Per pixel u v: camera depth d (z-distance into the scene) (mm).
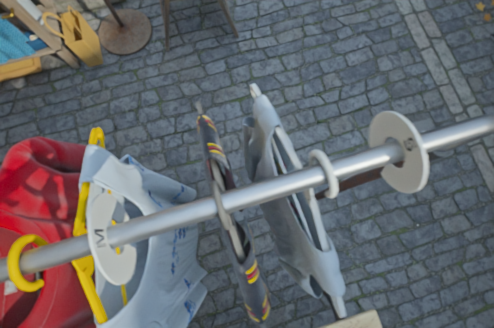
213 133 442
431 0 2115
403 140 277
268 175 500
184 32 2038
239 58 1992
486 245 1710
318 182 277
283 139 410
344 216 1744
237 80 1952
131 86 1937
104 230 259
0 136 1849
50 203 496
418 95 1933
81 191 396
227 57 2003
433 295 1641
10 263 247
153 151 1832
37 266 257
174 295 592
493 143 1859
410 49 2021
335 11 2086
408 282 1661
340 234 1719
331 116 1895
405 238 1715
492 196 1781
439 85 1960
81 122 1875
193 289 848
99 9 2080
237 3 2098
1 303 387
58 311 443
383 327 1602
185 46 2013
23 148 480
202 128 437
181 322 633
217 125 1876
